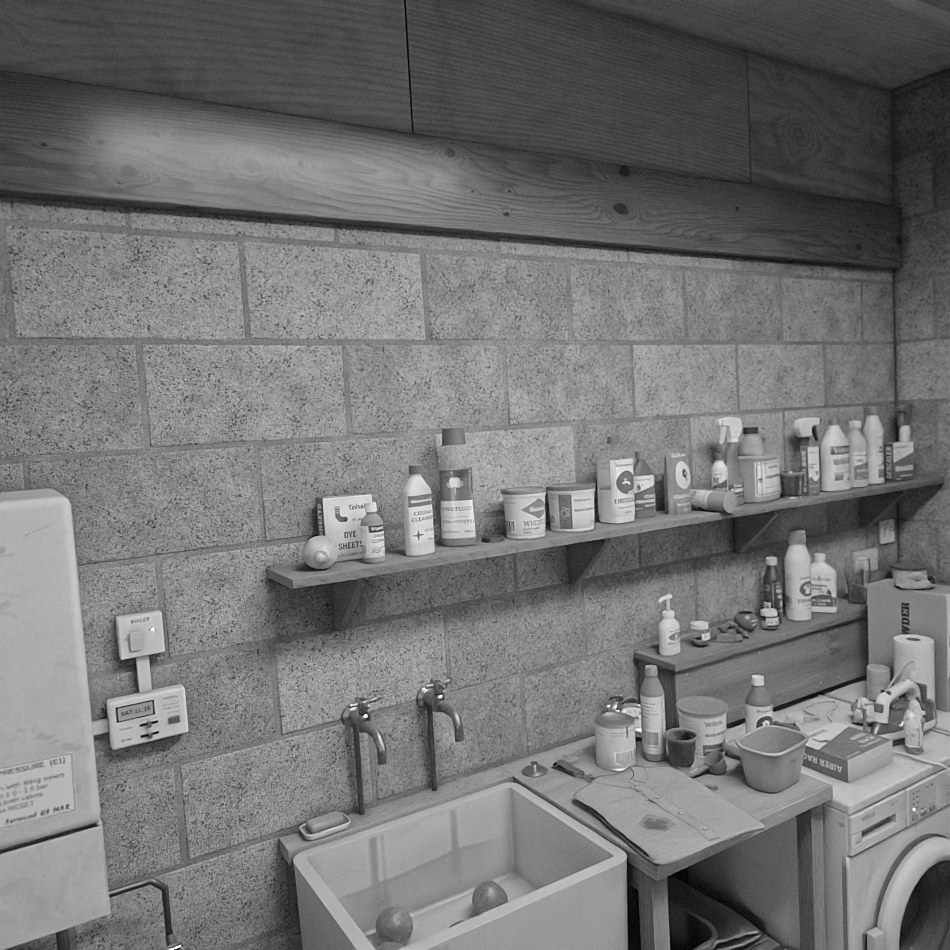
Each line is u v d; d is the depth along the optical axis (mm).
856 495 2622
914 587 2496
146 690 1657
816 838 1944
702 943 1921
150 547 1668
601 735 2084
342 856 1807
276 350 1792
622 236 2258
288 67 1778
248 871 1802
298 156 1765
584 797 1886
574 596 2261
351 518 1830
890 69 2754
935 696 2470
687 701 2198
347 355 1881
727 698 2376
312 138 1780
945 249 2832
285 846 1792
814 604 2692
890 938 1967
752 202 2531
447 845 1948
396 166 1889
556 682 2238
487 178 2020
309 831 1823
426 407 1994
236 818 1783
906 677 2430
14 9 1504
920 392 2953
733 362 2565
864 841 1953
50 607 1291
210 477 1726
